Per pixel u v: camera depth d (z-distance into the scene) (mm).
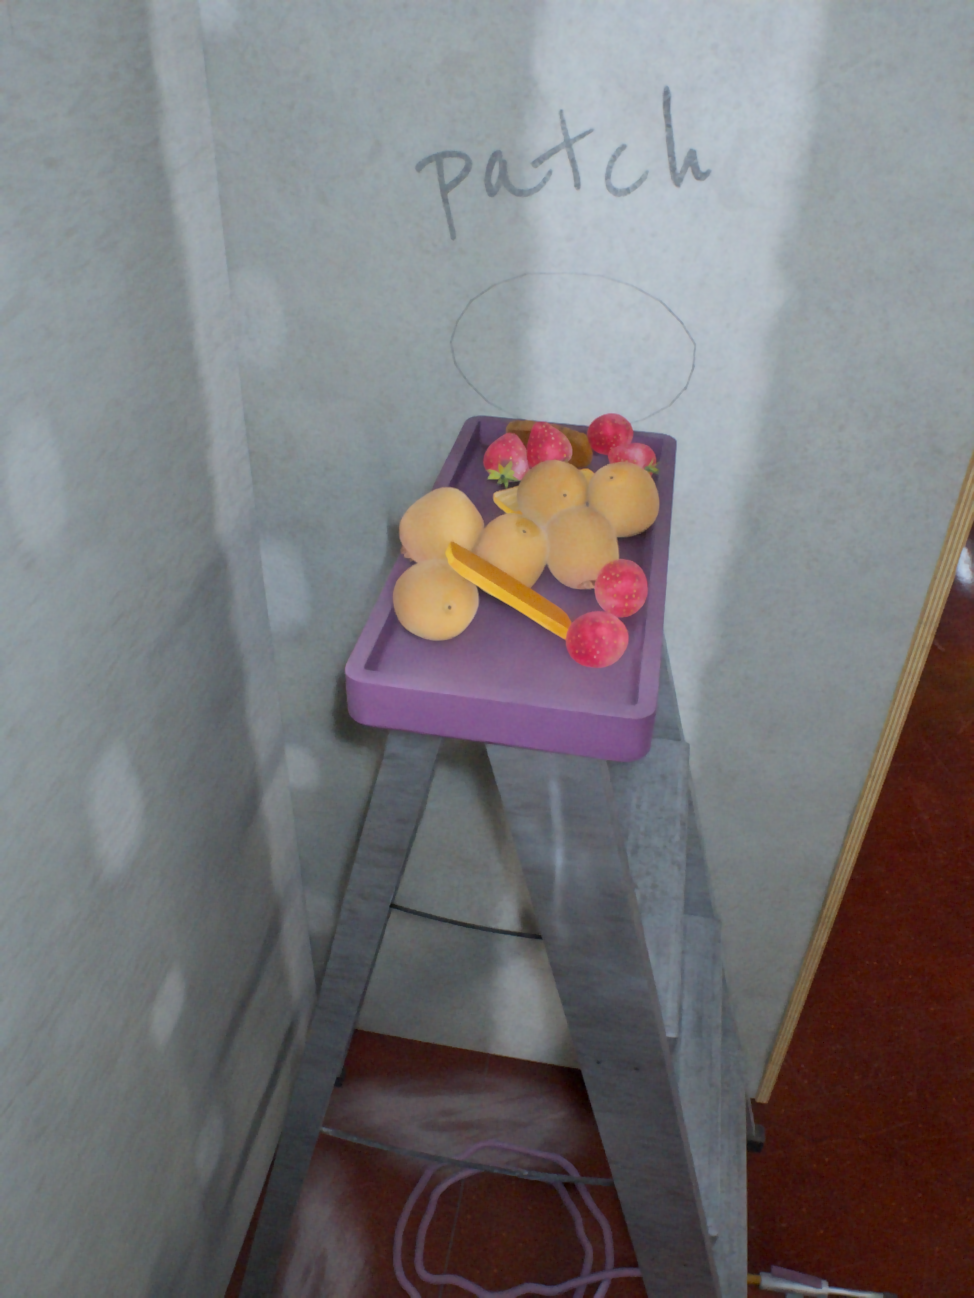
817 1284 1409
